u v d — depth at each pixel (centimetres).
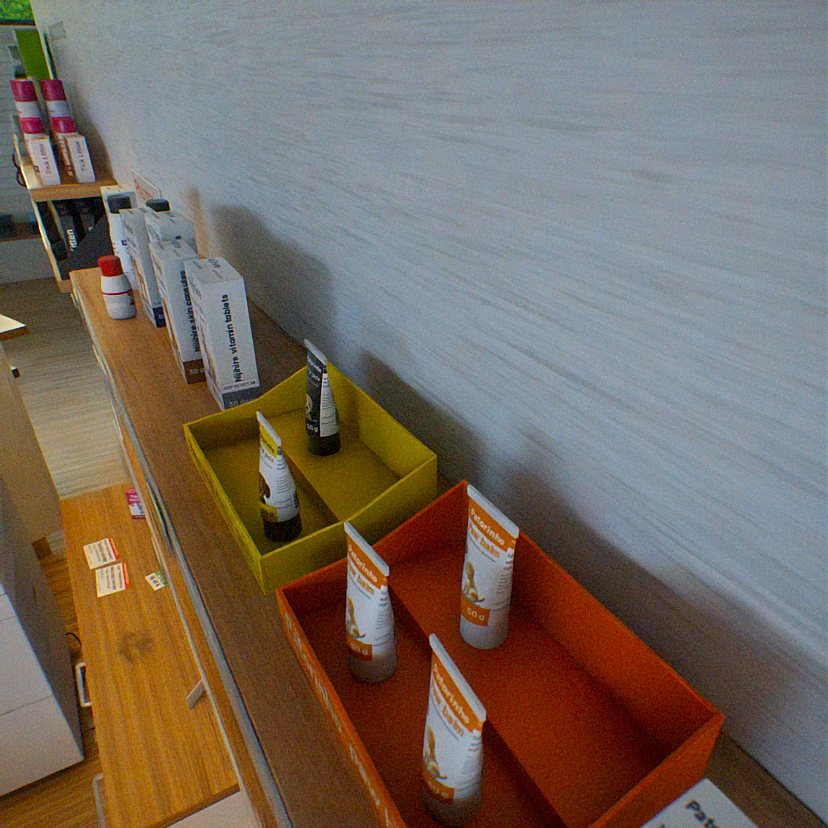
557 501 41.2
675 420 31.0
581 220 32.8
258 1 61.7
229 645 38.6
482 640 35.5
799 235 23.6
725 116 24.8
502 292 40.3
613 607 39.1
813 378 24.6
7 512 185.7
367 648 34.3
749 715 32.0
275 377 70.6
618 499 36.1
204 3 76.0
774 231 24.4
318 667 33.3
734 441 28.4
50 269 616.9
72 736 181.6
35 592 190.6
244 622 40.2
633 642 30.5
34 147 180.6
